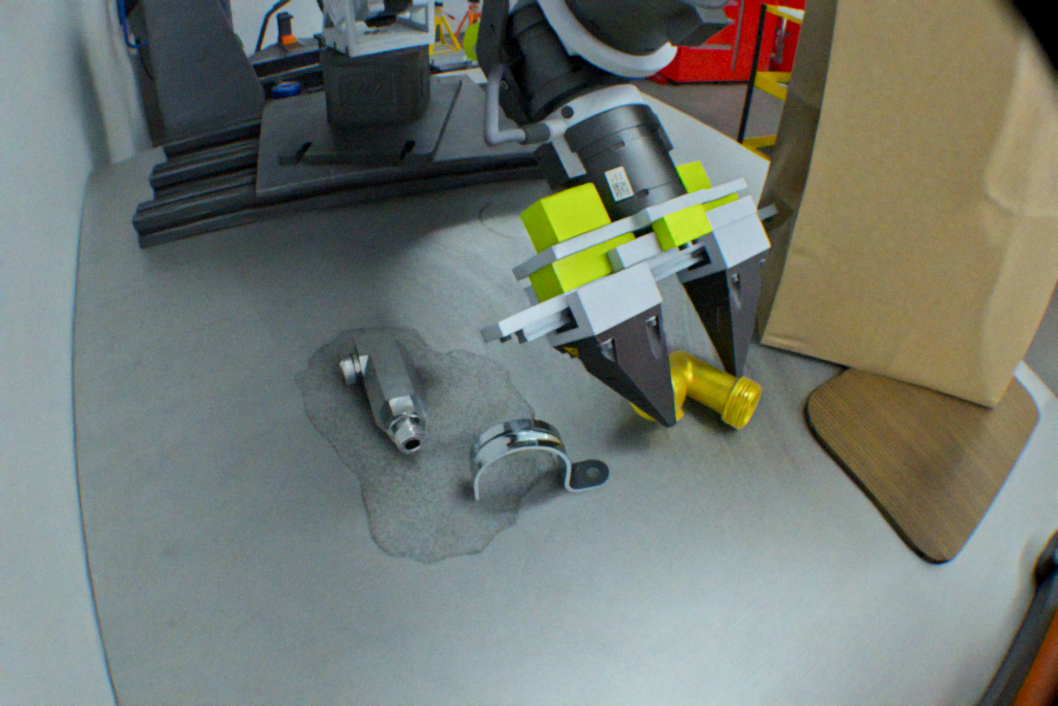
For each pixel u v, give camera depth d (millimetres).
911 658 206
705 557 257
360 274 405
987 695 174
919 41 191
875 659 210
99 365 344
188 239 446
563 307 260
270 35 2609
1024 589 217
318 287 395
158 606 235
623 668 222
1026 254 229
